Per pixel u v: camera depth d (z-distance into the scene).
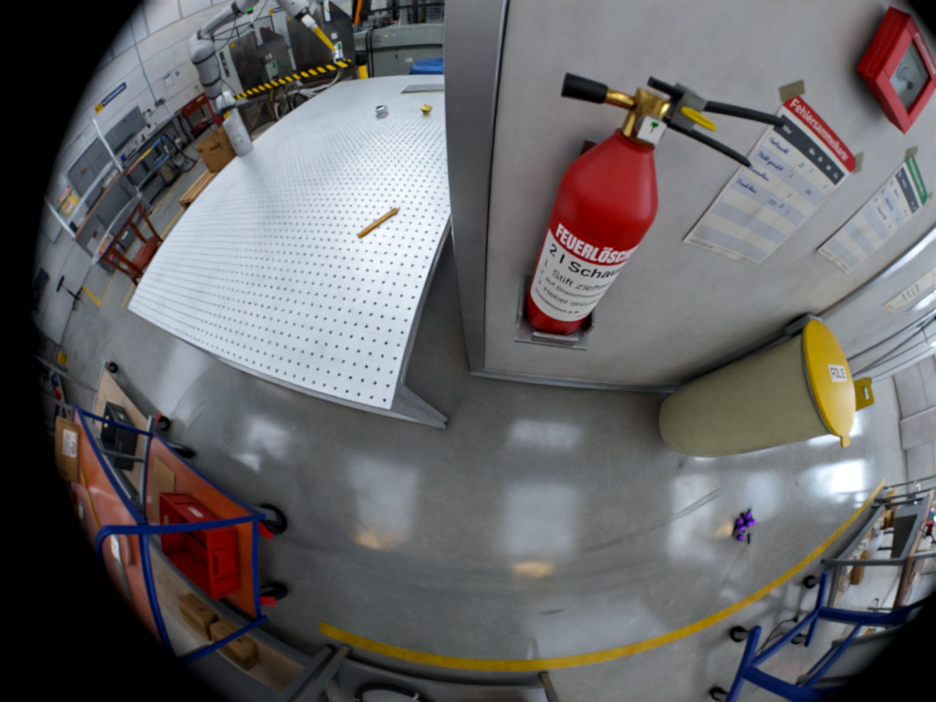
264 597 0.353
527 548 0.853
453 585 0.725
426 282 0.519
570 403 1.191
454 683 0.426
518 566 0.808
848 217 0.245
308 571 0.593
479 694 0.360
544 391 1.202
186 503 0.337
